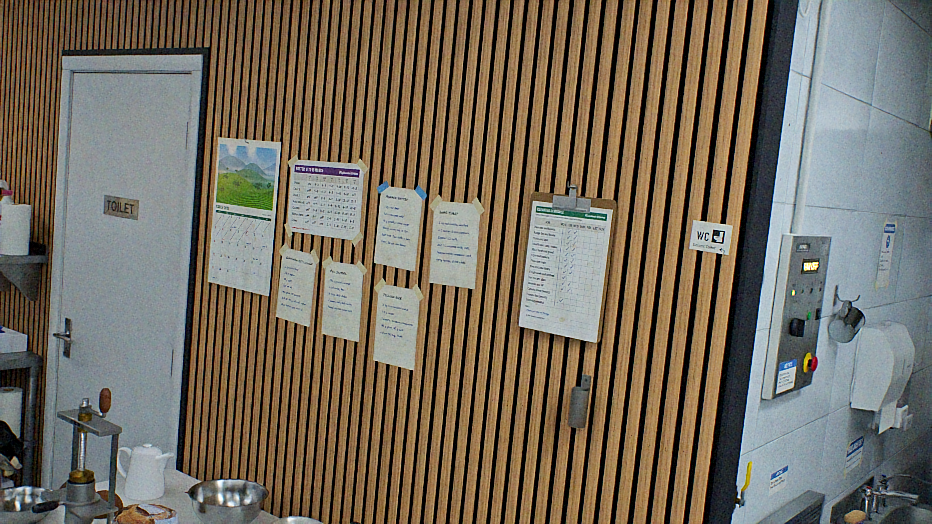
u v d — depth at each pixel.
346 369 2.529
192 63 2.926
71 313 3.455
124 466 3.245
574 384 2.069
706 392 1.872
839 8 2.253
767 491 2.329
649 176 1.944
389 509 2.436
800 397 2.436
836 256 2.516
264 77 2.725
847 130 2.439
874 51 2.535
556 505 2.105
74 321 3.443
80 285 3.411
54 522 2.429
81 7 3.366
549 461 2.115
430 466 2.343
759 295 1.892
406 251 2.379
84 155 3.377
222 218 2.853
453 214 2.279
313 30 2.588
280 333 2.700
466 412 2.266
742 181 1.817
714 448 1.876
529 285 2.125
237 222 2.806
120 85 3.218
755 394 2.160
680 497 1.912
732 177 1.830
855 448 2.961
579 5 2.043
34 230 3.616
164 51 3.036
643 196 1.953
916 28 2.850
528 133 2.150
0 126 3.780
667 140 1.916
